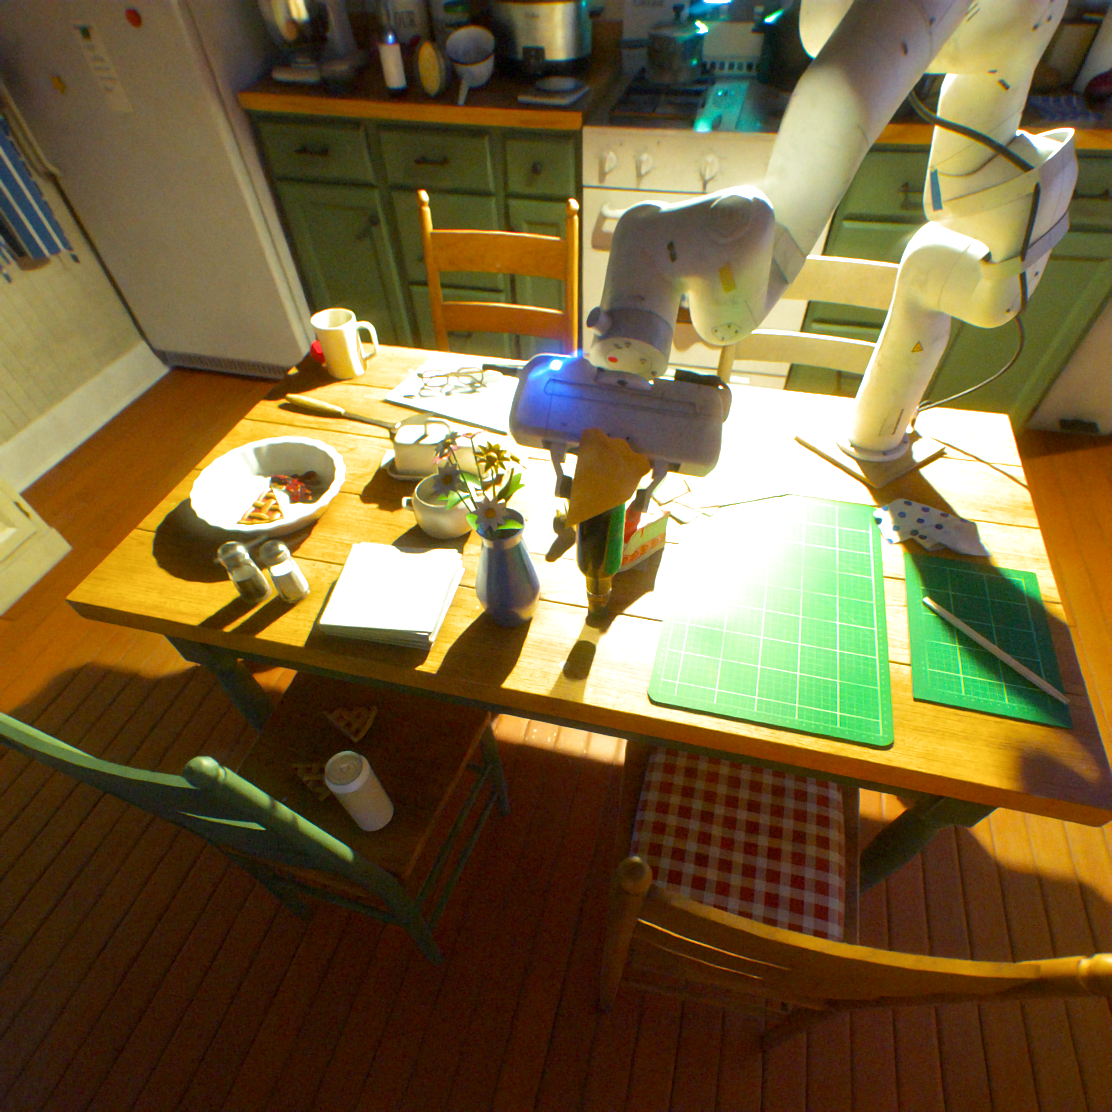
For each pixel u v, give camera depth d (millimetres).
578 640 830
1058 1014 1231
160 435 2467
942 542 913
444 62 1806
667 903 499
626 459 550
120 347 2553
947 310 846
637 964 881
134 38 1812
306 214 2174
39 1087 1191
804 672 789
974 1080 1169
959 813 837
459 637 837
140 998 1275
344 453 1089
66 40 1856
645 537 882
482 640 833
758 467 1039
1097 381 2201
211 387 2675
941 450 1054
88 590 901
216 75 1890
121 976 1300
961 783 704
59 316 2310
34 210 2045
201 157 2014
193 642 995
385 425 1134
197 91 1875
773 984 720
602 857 1432
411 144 1926
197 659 1042
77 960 1320
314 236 2226
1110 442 2325
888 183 1726
